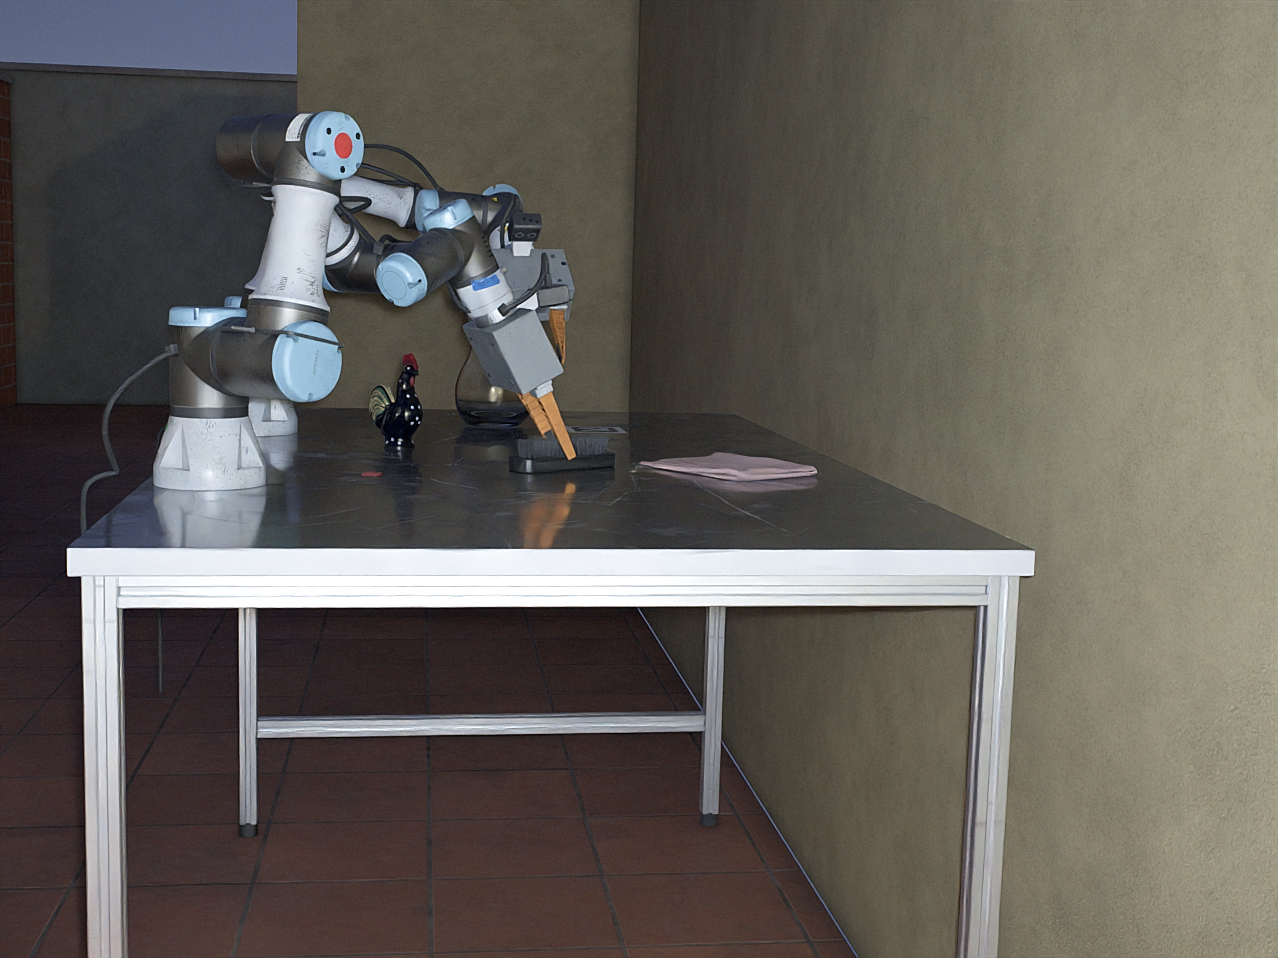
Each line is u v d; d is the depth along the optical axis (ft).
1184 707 4.716
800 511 5.863
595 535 5.207
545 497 6.037
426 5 16.514
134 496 5.772
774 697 10.133
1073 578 5.525
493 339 6.508
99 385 37.160
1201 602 4.620
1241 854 4.381
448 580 4.929
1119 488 5.169
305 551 4.821
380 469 6.721
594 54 16.806
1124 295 5.147
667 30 14.877
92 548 4.734
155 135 36.592
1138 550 5.028
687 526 5.444
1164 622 4.848
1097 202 5.360
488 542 5.018
